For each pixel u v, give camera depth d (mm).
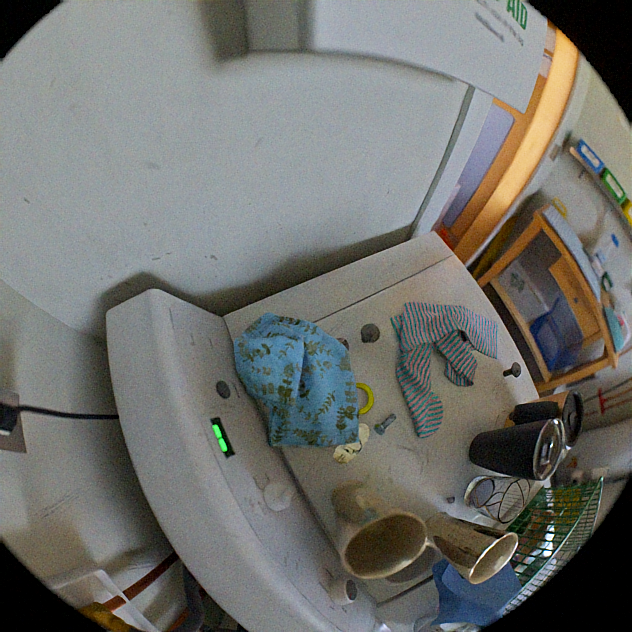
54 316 259
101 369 352
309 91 192
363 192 382
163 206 244
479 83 100
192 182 238
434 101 236
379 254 481
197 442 196
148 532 202
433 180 423
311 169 297
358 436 304
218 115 182
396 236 578
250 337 384
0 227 104
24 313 185
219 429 234
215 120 186
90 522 119
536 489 193
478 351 355
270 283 508
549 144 431
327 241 467
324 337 368
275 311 424
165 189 226
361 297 434
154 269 319
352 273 459
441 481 257
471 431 291
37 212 138
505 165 1004
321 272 567
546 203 860
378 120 254
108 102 109
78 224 189
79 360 295
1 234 110
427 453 285
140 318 251
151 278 330
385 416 320
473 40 57
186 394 225
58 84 56
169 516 146
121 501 206
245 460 236
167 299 287
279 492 217
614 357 310
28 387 153
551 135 384
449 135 313
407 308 393
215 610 122
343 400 326
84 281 255
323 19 56
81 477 165
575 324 795
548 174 732
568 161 519
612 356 324
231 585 105
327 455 297
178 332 271
